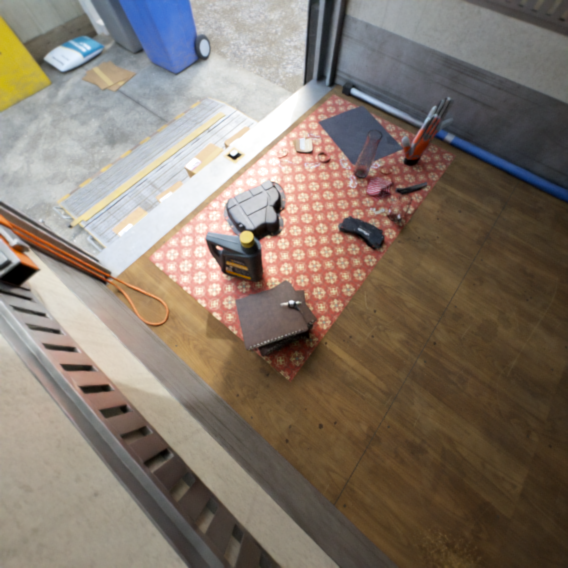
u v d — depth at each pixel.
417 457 0.773
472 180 1.190
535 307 0.958
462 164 1.228
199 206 1.117
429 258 1.031
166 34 2.080
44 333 0.376
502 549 0.694
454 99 1.158
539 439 0.795
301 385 0.845
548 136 1.049
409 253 1.039
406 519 0.716
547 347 0.902
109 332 0.603
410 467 0.763
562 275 1.010
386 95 1.331
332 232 1.071
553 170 1.123
